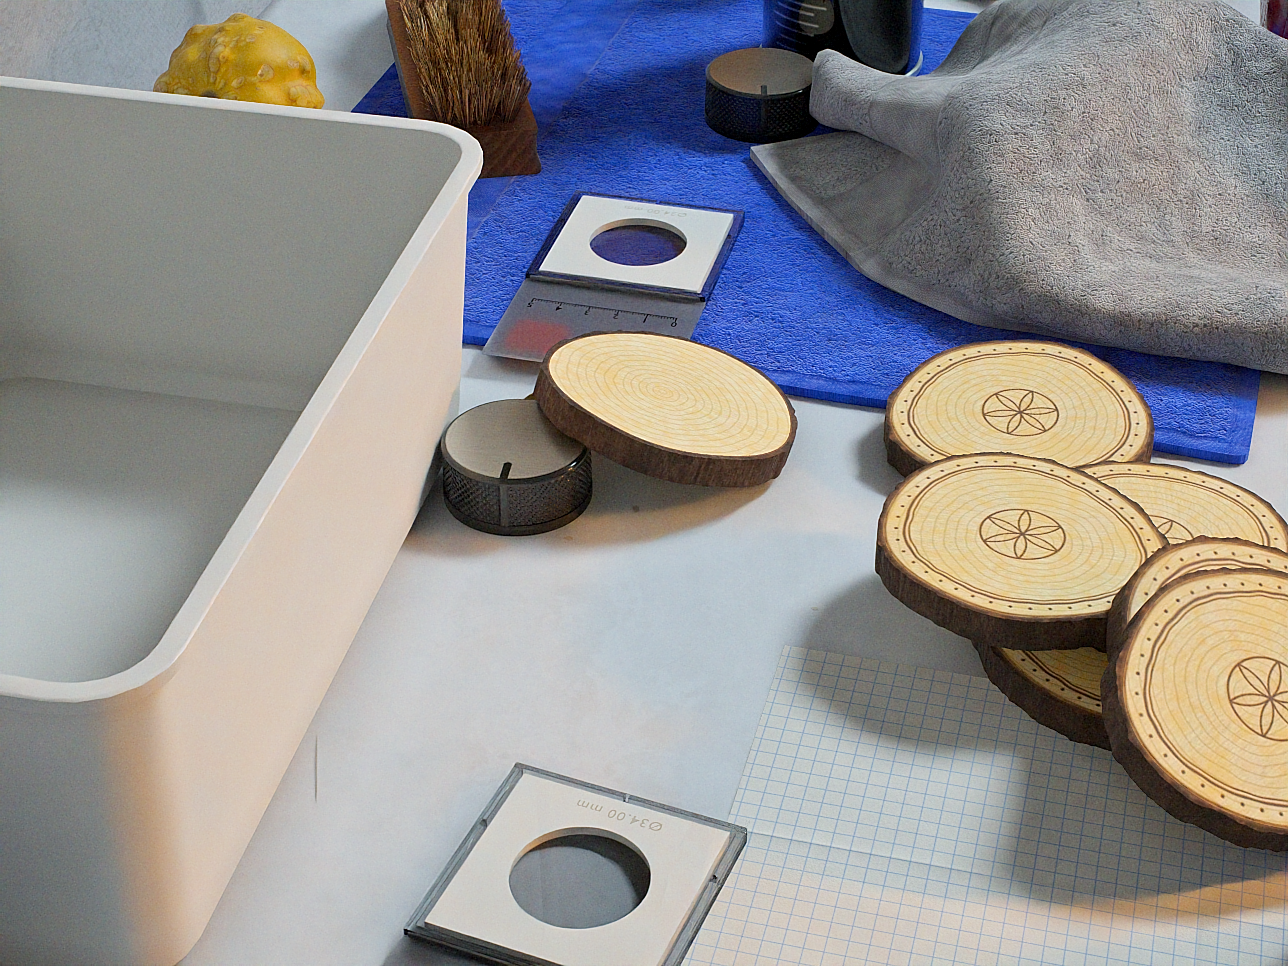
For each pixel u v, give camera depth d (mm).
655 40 946
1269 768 553
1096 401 703
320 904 547
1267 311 726
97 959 514
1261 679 566
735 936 539
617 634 632
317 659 587
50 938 513
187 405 722
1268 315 726
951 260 762
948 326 760
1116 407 701
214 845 528
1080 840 566
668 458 663
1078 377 713
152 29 1067
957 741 596
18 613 635
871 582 652
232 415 717
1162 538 619
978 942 537
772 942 537
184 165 689
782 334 756
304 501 550
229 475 690
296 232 693
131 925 508
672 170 850
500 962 526
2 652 621
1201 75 807
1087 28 805
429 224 618
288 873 555
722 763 589
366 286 697
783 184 832
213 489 684
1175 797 545
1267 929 541
